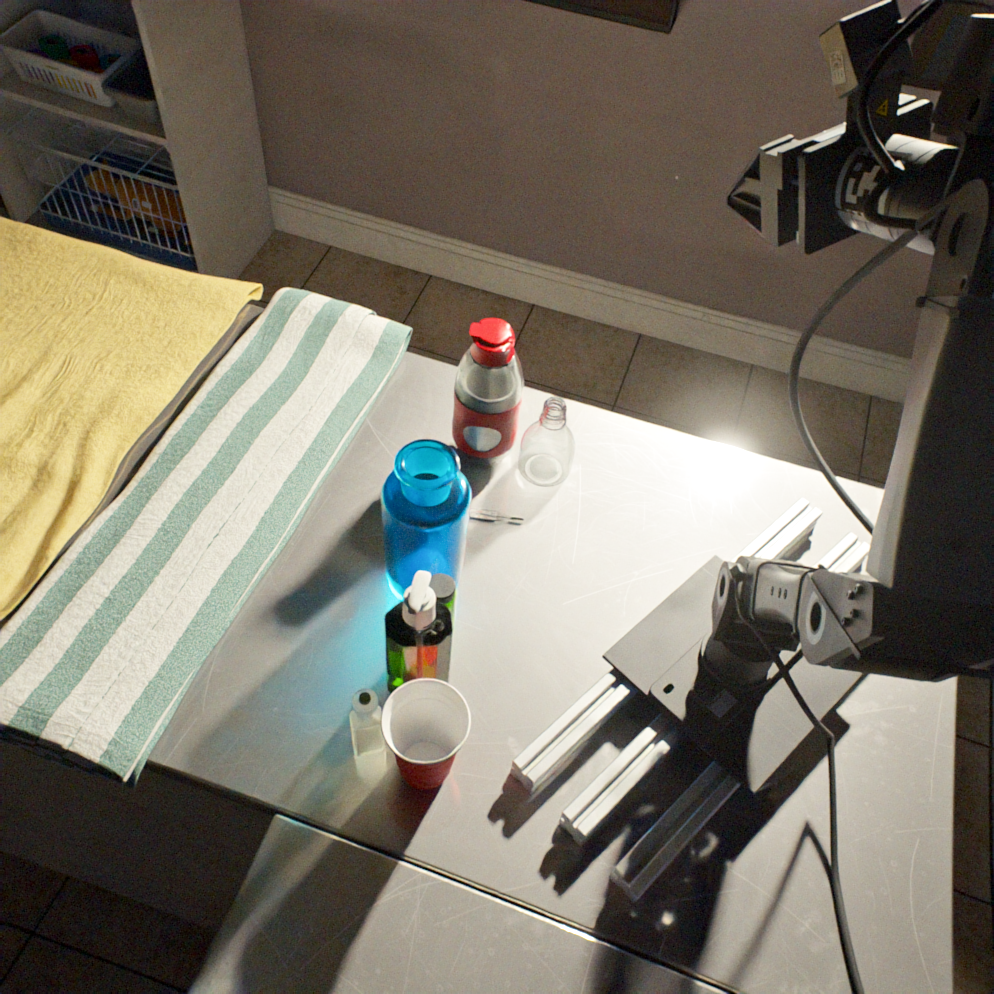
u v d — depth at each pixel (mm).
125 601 985
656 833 890
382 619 1037
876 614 556
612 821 924
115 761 903
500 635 1034
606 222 2442
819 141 658
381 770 938
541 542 1111
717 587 930
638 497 1160
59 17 2312
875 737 994
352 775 934
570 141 2306
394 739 901
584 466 1184
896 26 609
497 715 979
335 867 883
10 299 1277
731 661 935
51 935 1682
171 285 1308
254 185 2633
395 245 2715
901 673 628
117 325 1263
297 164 2636
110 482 1118
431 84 2317
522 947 854
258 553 1049
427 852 896
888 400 2565
